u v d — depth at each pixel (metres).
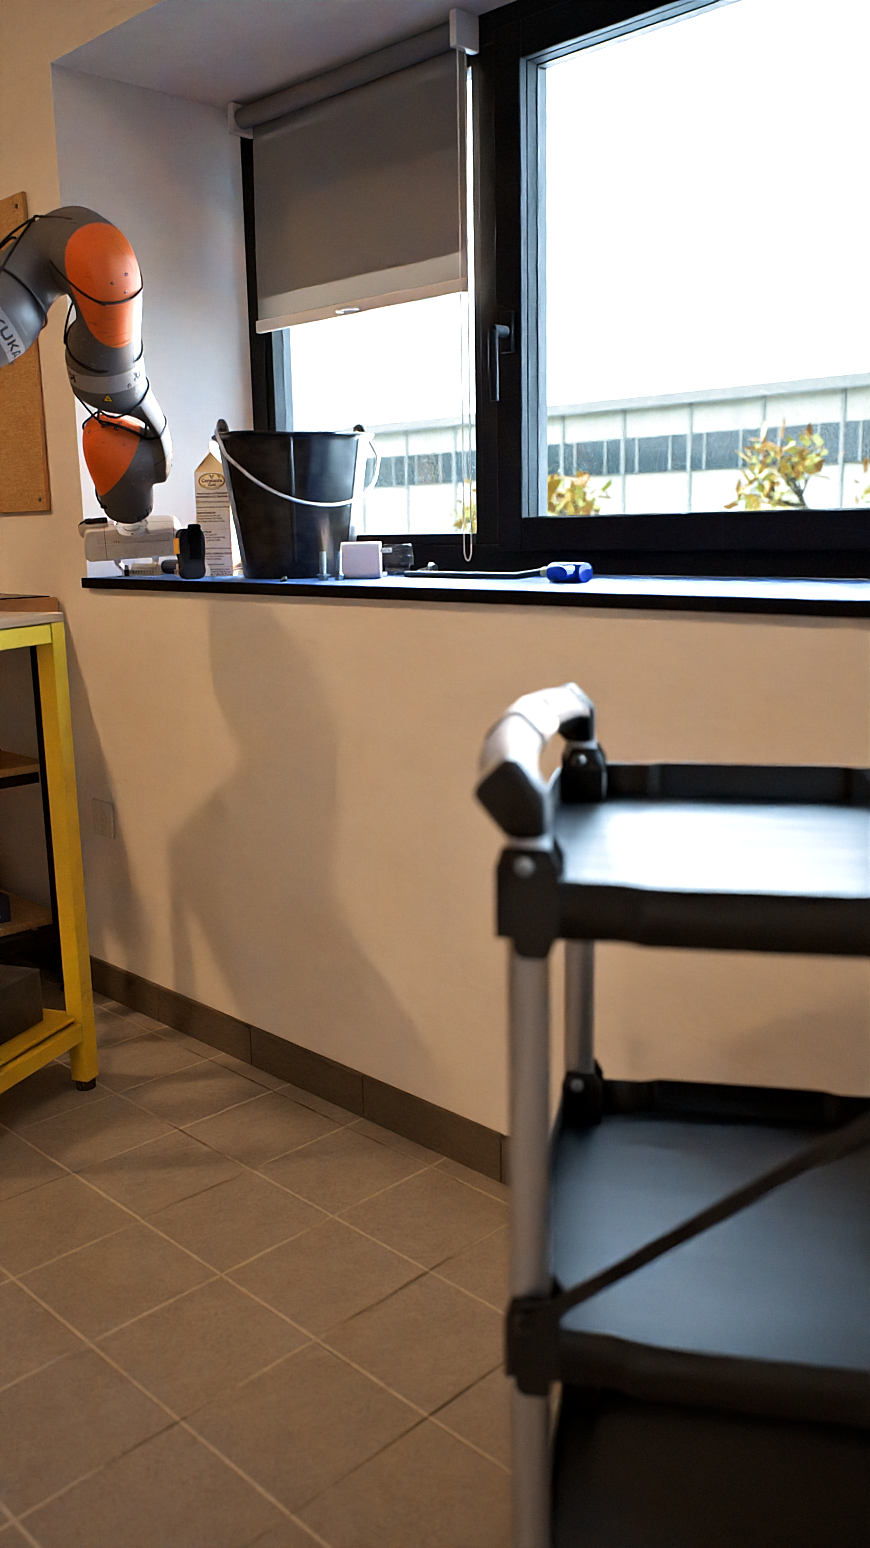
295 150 2.606
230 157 2.740
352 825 2.136
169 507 2.743
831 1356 0.900
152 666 2.501
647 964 1.731
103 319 2.089
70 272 2.046
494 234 2.291
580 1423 1.306
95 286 2.040
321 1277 1.752
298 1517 1.327
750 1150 1.196
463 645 1.885
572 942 1.229
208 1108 2.272
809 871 0.943
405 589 1.932
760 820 1.107
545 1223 0.881
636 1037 1.764
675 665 1.622
